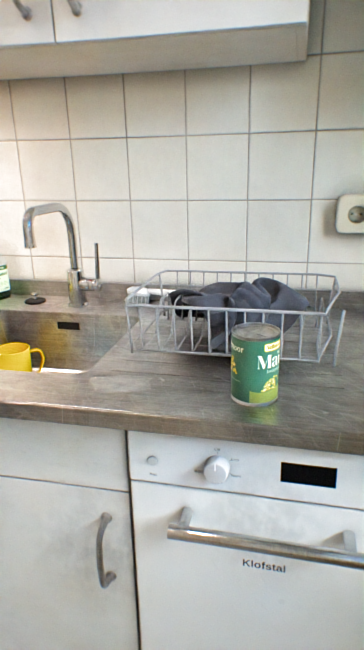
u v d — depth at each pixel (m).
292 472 0.725
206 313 0.917
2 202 1.333
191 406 0.743
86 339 1.232
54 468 0.848
